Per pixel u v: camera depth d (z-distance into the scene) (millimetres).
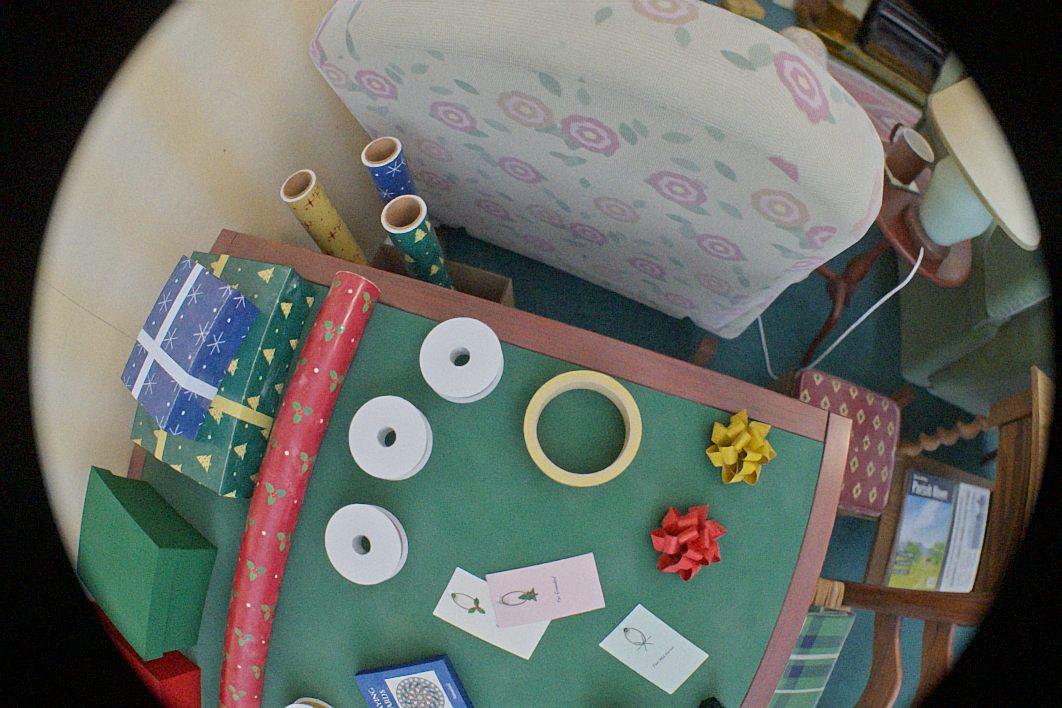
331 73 464
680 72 313
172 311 322
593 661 342
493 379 395
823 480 385
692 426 404
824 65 797
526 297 1194
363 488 388
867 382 1122
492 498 387
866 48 1638
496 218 808
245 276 387
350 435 380
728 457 372
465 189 726
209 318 320
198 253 398
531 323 433
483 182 670
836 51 1581
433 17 343
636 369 420
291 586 357
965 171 382
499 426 405
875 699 365
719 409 409
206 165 439
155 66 274
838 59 1618
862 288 1213
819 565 360
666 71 316
